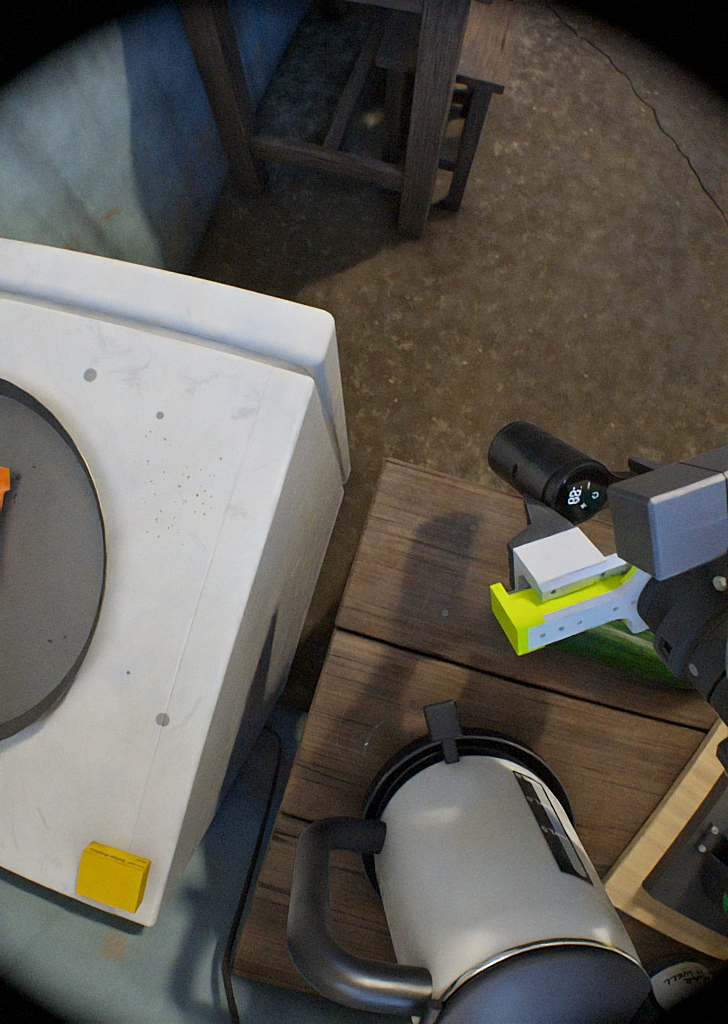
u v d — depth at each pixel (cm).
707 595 20.4
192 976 41.3
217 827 67.1
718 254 128.5
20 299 43.7
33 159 66.2
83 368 41.8
